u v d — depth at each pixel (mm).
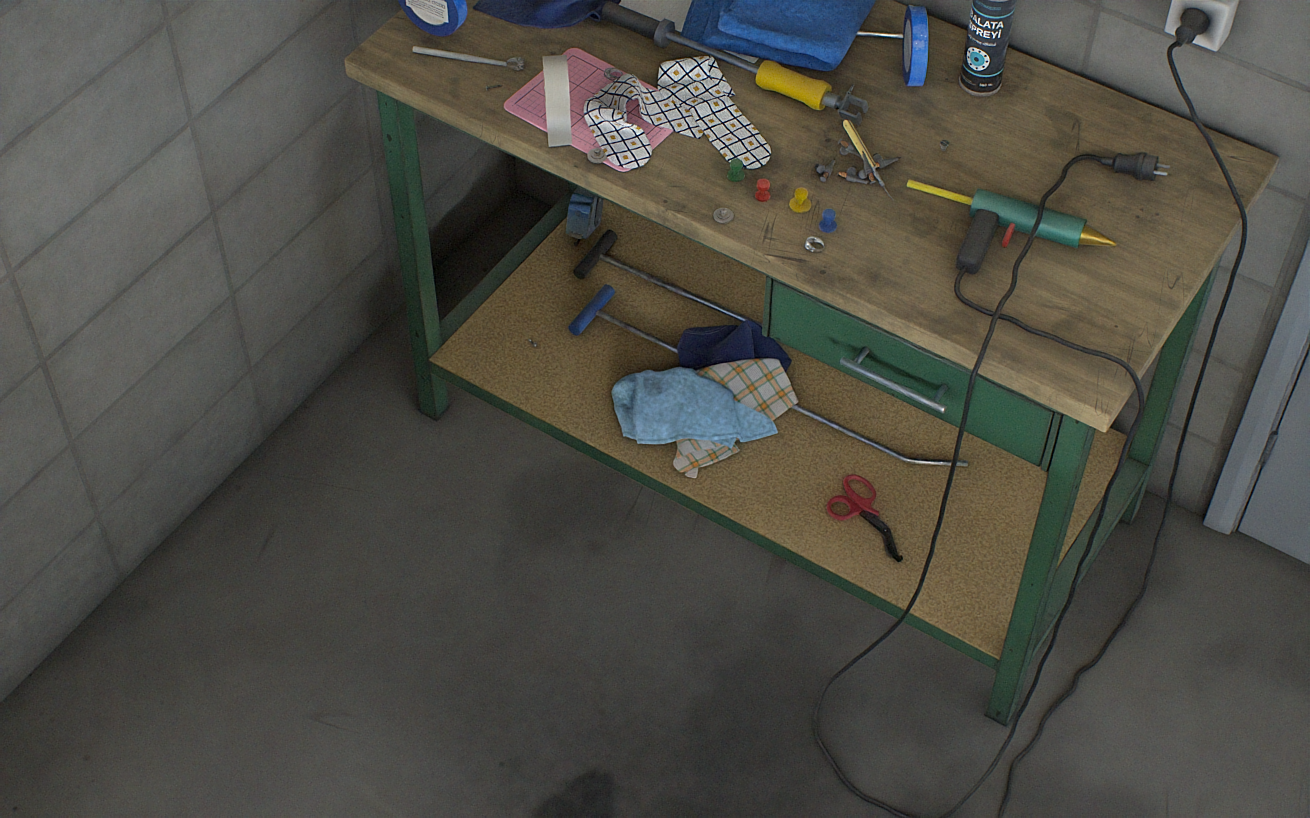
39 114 2767
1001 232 2818
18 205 2812
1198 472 3510
